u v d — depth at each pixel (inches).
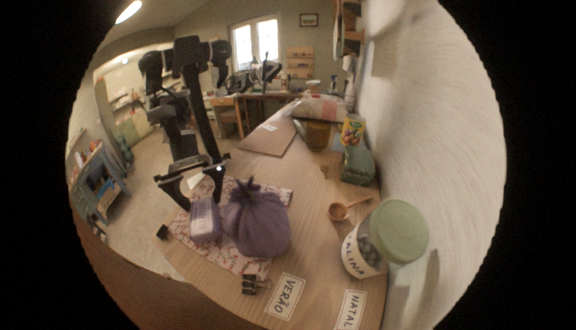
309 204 10.41
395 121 9.85
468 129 2.03
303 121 24.57
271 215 5.15
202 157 8.72
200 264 6.31
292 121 24.61
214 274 5.97
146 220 35.12
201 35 60.98
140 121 97.35
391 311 3.01
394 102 9.99
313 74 64.08
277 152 16.13
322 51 54.50
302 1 38.04
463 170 2.40
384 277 5.24
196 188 11.70
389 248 3.25
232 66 75.64
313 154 15.91
